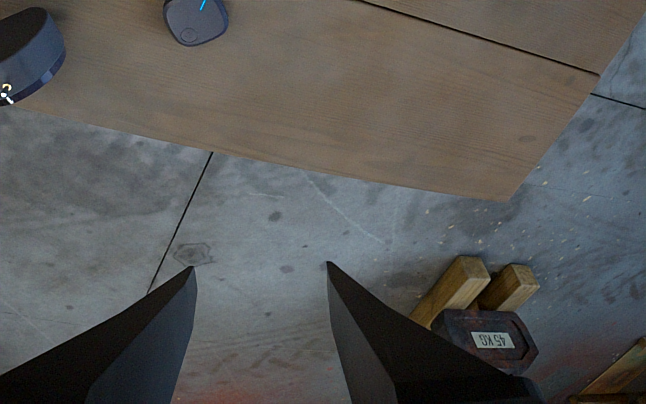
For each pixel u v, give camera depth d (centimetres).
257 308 186.0
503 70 41.5
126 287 172.6
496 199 48.9
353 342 13.0
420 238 177.5
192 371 203.6
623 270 210.4
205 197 155.9
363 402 12.3
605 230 193.0
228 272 174.0
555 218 183.7
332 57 38.9
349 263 179.2
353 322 12.8
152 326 13.2
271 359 205.1
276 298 184.2
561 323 224.7
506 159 46.5
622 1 39.9
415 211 170.3
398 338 11.5
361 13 37.5
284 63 38.7
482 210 175.0
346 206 164.8
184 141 41.0
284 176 155.4
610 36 41.4
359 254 177.4
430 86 41.3
